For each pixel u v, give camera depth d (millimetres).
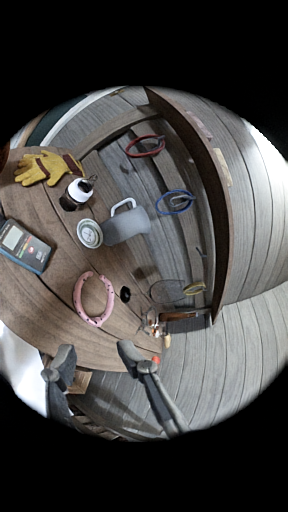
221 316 619
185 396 227
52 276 172
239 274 456
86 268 264
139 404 252
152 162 267
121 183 350
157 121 115
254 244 314
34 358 109
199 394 195
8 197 59
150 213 413
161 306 756
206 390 198
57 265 188
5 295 67
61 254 202
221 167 113
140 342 400
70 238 230
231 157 130
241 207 253
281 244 192
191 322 738
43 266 140
